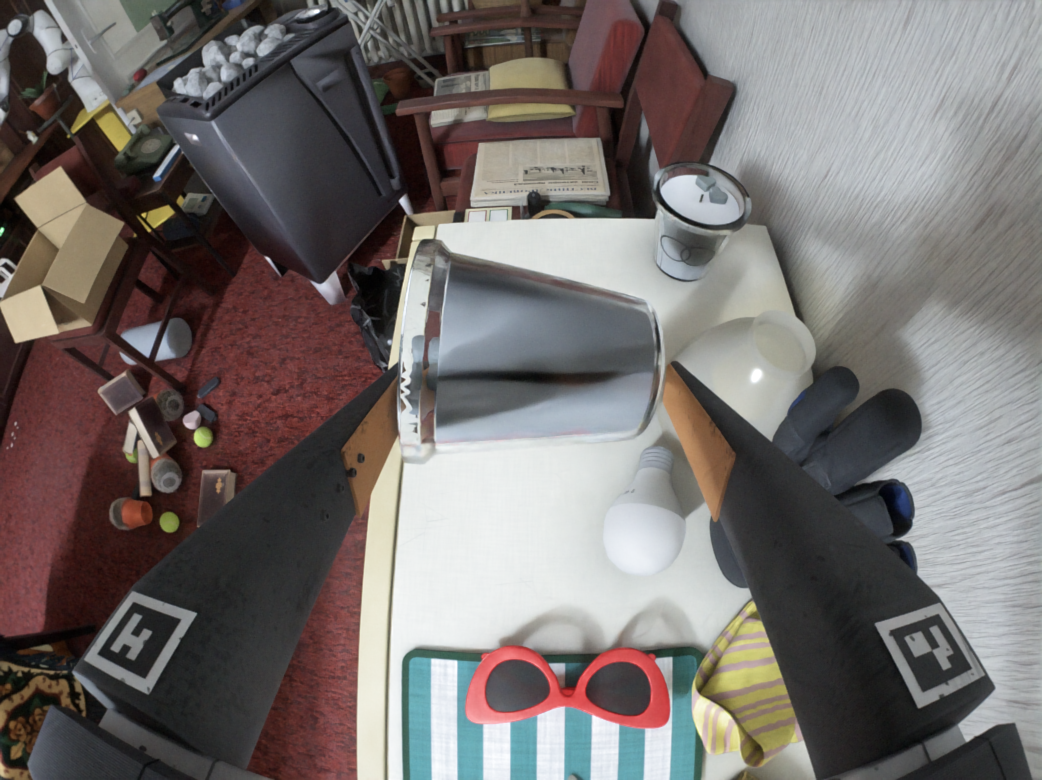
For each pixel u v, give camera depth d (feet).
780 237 1.482
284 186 3.314
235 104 2.490
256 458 4.071
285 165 3.207
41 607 3.375
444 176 4.140
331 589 3.515
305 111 3.071
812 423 0.631
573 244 1.483
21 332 2.711
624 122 2.956
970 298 0.608
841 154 1.004
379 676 0.987
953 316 0.665
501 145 3.211
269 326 4.721
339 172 3.777
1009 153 0.421
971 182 0.545
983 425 0.581
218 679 0.166
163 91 2.545
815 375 1.296
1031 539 0.417
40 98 2.367
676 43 1.905
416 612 1.052
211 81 2.500
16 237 4.560
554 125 3.642
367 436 0.401
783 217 1.438
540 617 1.028
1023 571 0.419
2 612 3.282
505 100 3.075
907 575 0.186
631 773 0.826
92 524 3.858
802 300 1.362
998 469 0.529
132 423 3.768
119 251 3.380
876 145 0.836
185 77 2.603
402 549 1.123
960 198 0.589
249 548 0.232
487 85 3.976
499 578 1.076
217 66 2.512
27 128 4.014
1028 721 0.276
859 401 1.047
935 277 0.712
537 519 1.131
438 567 1.098
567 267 1.444
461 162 3.857
